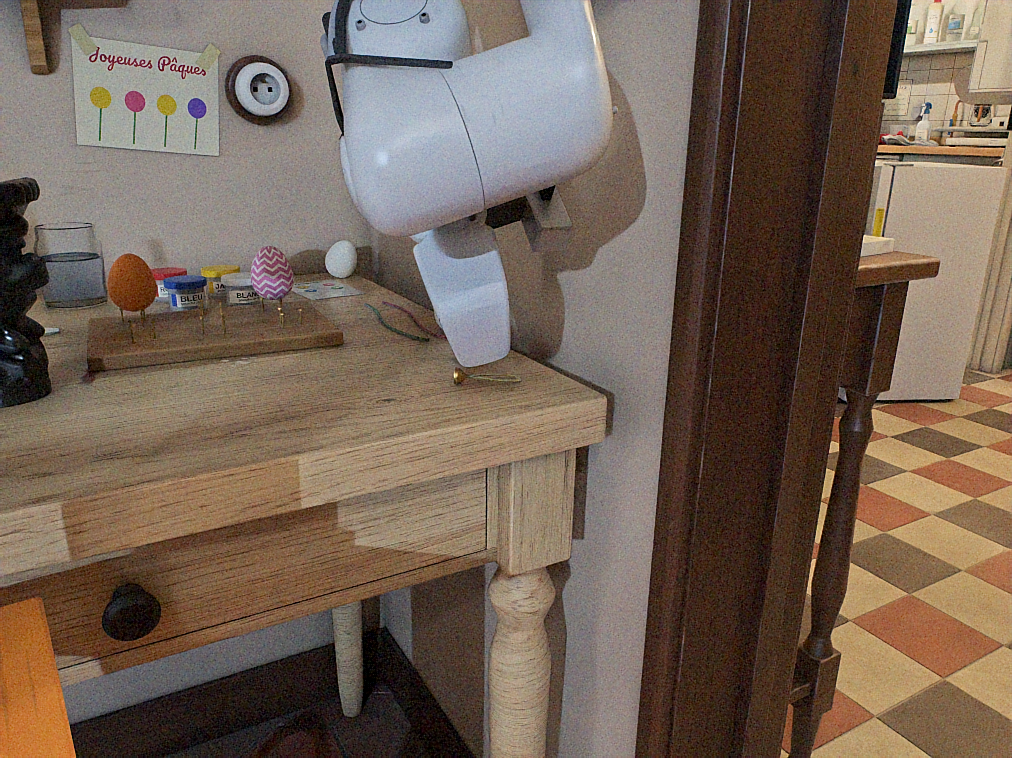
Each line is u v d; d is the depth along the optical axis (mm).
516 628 684
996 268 3155
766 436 620
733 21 494
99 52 918
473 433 562
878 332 911
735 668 689
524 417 581
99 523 448
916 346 2792
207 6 962
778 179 546
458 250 510
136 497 454
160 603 519
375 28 396
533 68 367
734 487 617
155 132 971
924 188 2611
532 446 593
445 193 373
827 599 1038
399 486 544
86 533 446
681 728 674
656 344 616
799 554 690
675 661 651
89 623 499
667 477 604
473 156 366
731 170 523
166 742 1203
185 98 977
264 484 492
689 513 606
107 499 446
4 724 290
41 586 478
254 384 636
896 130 4827
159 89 960
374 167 360
